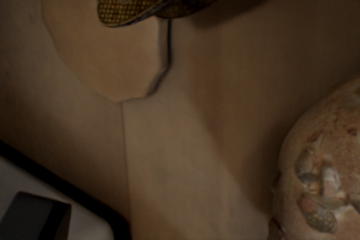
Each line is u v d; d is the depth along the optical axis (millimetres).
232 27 177
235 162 198
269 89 177
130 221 252
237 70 182
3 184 260
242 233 210
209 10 180
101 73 210
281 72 172
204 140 204
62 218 83
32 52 249
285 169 146
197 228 225
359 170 128
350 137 128
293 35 164
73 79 238
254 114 185
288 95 173
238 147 195
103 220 243
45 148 273
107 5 143
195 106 200
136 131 225
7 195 255
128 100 221
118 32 196
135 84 202
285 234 149
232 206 208
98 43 205
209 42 185
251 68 178
